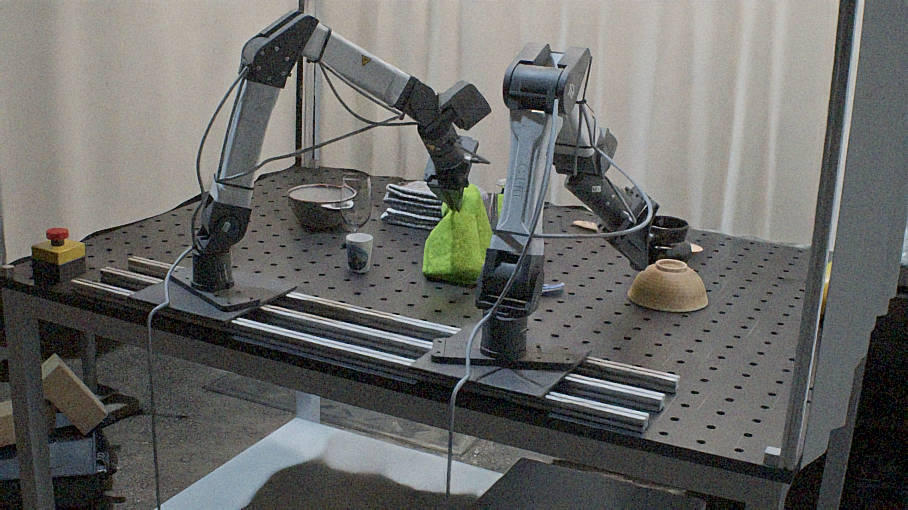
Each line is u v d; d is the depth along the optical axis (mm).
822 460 3398
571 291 2050
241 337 1770
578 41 2497
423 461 2803
